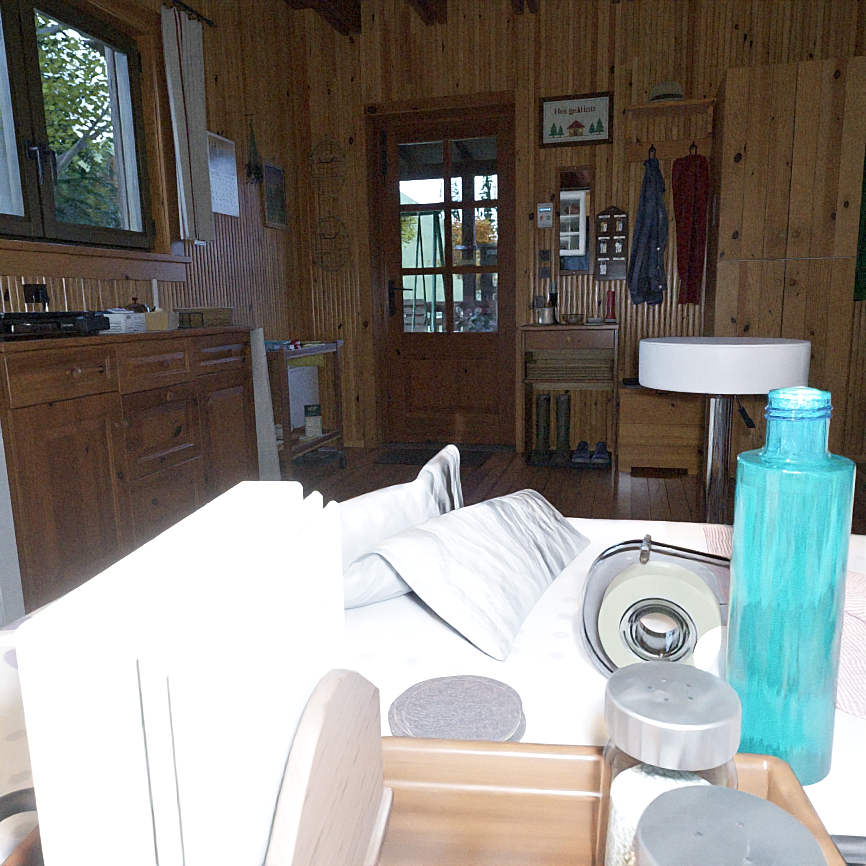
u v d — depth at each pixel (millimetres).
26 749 325
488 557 446
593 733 328
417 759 282
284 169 4376
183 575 163
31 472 2050
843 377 3569
